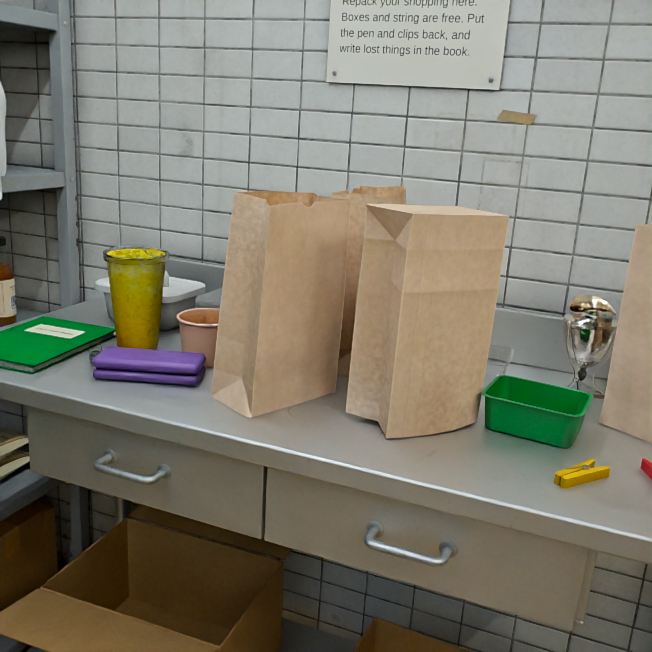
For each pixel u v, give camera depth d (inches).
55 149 58.74
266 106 52.55
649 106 43.23
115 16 55.50
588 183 45.54
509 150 46.87
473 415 38.39
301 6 49.81
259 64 51.99
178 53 54.22
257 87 52.47
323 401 40.50
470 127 47.46
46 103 59.91
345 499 35.05
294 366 39.14
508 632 55.33
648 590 50.36
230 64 52.84
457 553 33.43
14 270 65.69
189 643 45.98
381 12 47.65
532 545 31.92
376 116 49.66
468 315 35.88
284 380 38.85
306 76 50.87
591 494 32.05
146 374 41.33
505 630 55.39
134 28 55.13
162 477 38.56
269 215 34.77
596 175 45.26
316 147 51.85
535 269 48.05
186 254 58.23
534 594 32.45
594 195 45.58
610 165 44.81
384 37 47.97
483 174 47.86
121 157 58.37
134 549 60.16
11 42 59.78
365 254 35.68
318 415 38.60
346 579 59.90
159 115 56.11
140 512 60.21
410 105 48.60
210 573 57.92
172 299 49.57
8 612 47.20
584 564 31.22
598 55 43.62
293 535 36.76
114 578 59.18
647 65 42.76
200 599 58.97
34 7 58.10
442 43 46.66
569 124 45.14
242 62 52.44
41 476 63.77
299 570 61.53
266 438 35.54
